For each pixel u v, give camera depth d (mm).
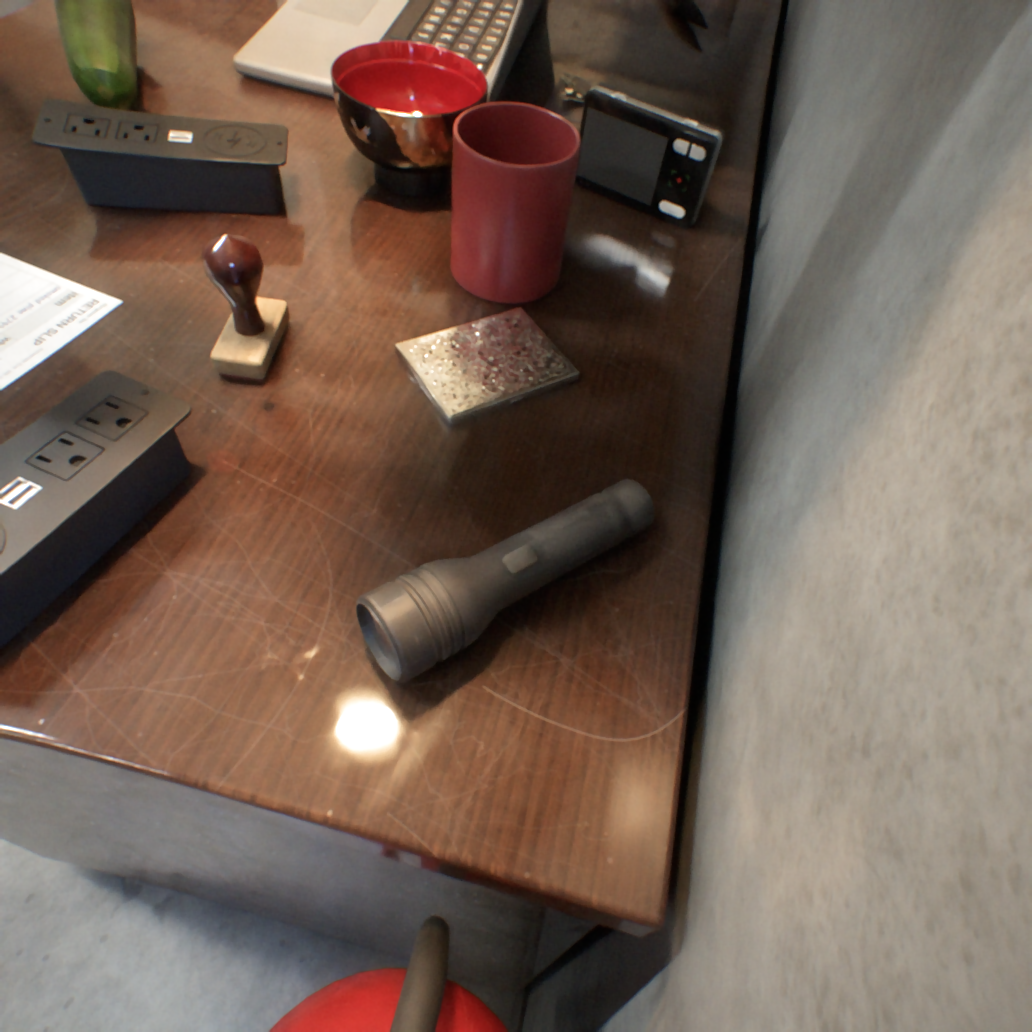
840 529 248
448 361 461
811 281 387
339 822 299
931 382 211
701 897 293
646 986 342
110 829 619
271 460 407
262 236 529
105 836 656
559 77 736
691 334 515
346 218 554
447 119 518
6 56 617
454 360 462
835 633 229
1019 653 142
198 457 403
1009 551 153
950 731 156
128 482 355
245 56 650
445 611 315
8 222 504
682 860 334
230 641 341
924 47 320
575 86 707
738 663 326
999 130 221
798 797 224
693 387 482
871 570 215
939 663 167
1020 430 161
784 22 926
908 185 280
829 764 209
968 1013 136
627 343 502
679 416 464
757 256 595
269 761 310
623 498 379
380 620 306
